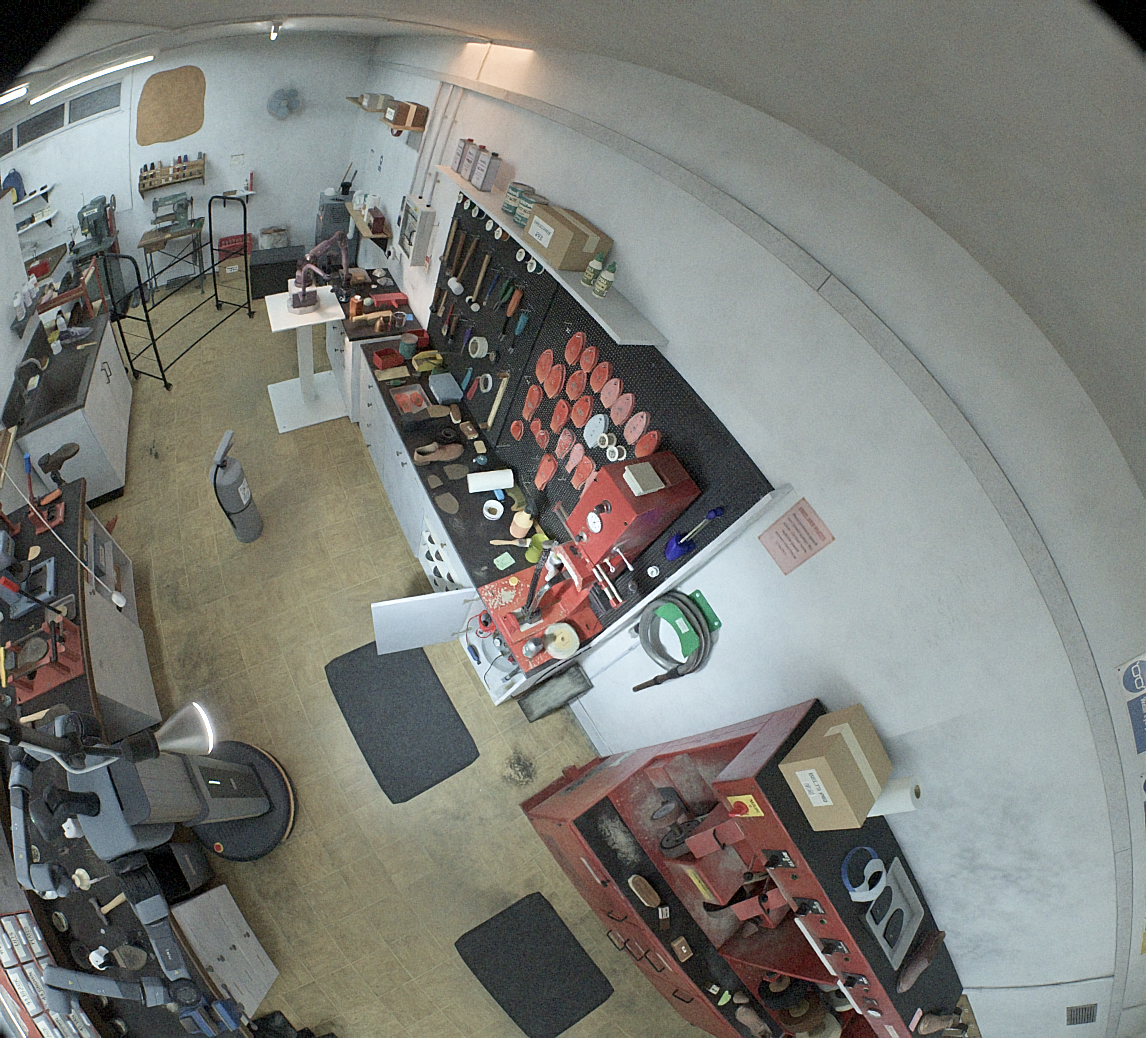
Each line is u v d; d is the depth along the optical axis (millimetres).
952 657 855
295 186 2840
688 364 1212
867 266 720
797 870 927
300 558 2312
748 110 700
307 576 2285
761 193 814
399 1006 1329
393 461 2286
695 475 1309
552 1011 1585
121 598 504
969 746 845
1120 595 469
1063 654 606
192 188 2027
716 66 480
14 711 581
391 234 2539
